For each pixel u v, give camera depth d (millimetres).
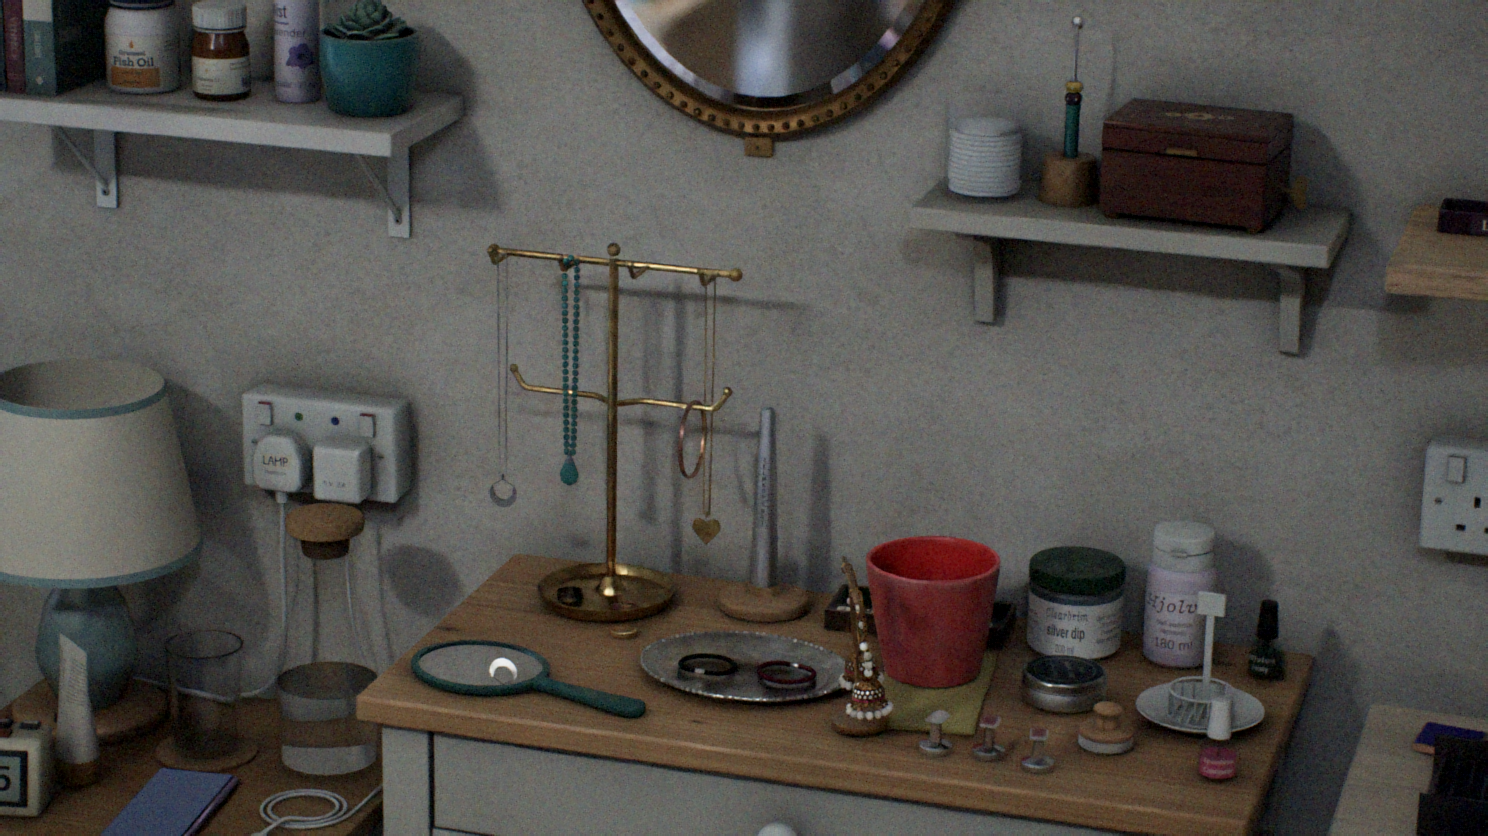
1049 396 2766
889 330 2791
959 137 2638
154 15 2800
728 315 2830
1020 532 2808
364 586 3011
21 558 2848
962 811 2500
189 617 3075
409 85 2755
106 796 2833
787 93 2747
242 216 2940
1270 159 2547
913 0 2693
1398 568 2719
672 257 2830
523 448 2924
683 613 2798
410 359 2931
